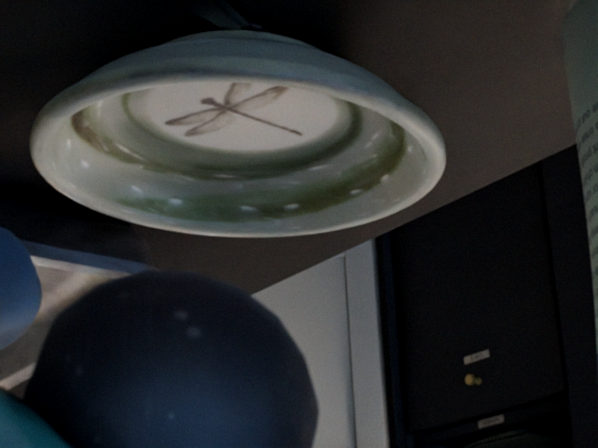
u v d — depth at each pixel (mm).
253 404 57
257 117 282
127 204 305
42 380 58
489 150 329
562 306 1774
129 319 58
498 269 1917
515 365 1849
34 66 275
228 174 310
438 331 2002
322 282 2050
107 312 59
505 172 344
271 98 273
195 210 314
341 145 295
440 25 265
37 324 433
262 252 398
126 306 59
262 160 305
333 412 1968
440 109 304
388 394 2048
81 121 275
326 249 398
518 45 275
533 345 1827
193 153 302
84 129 279
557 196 1823
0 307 145
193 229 315
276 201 314
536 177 1888
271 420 58
